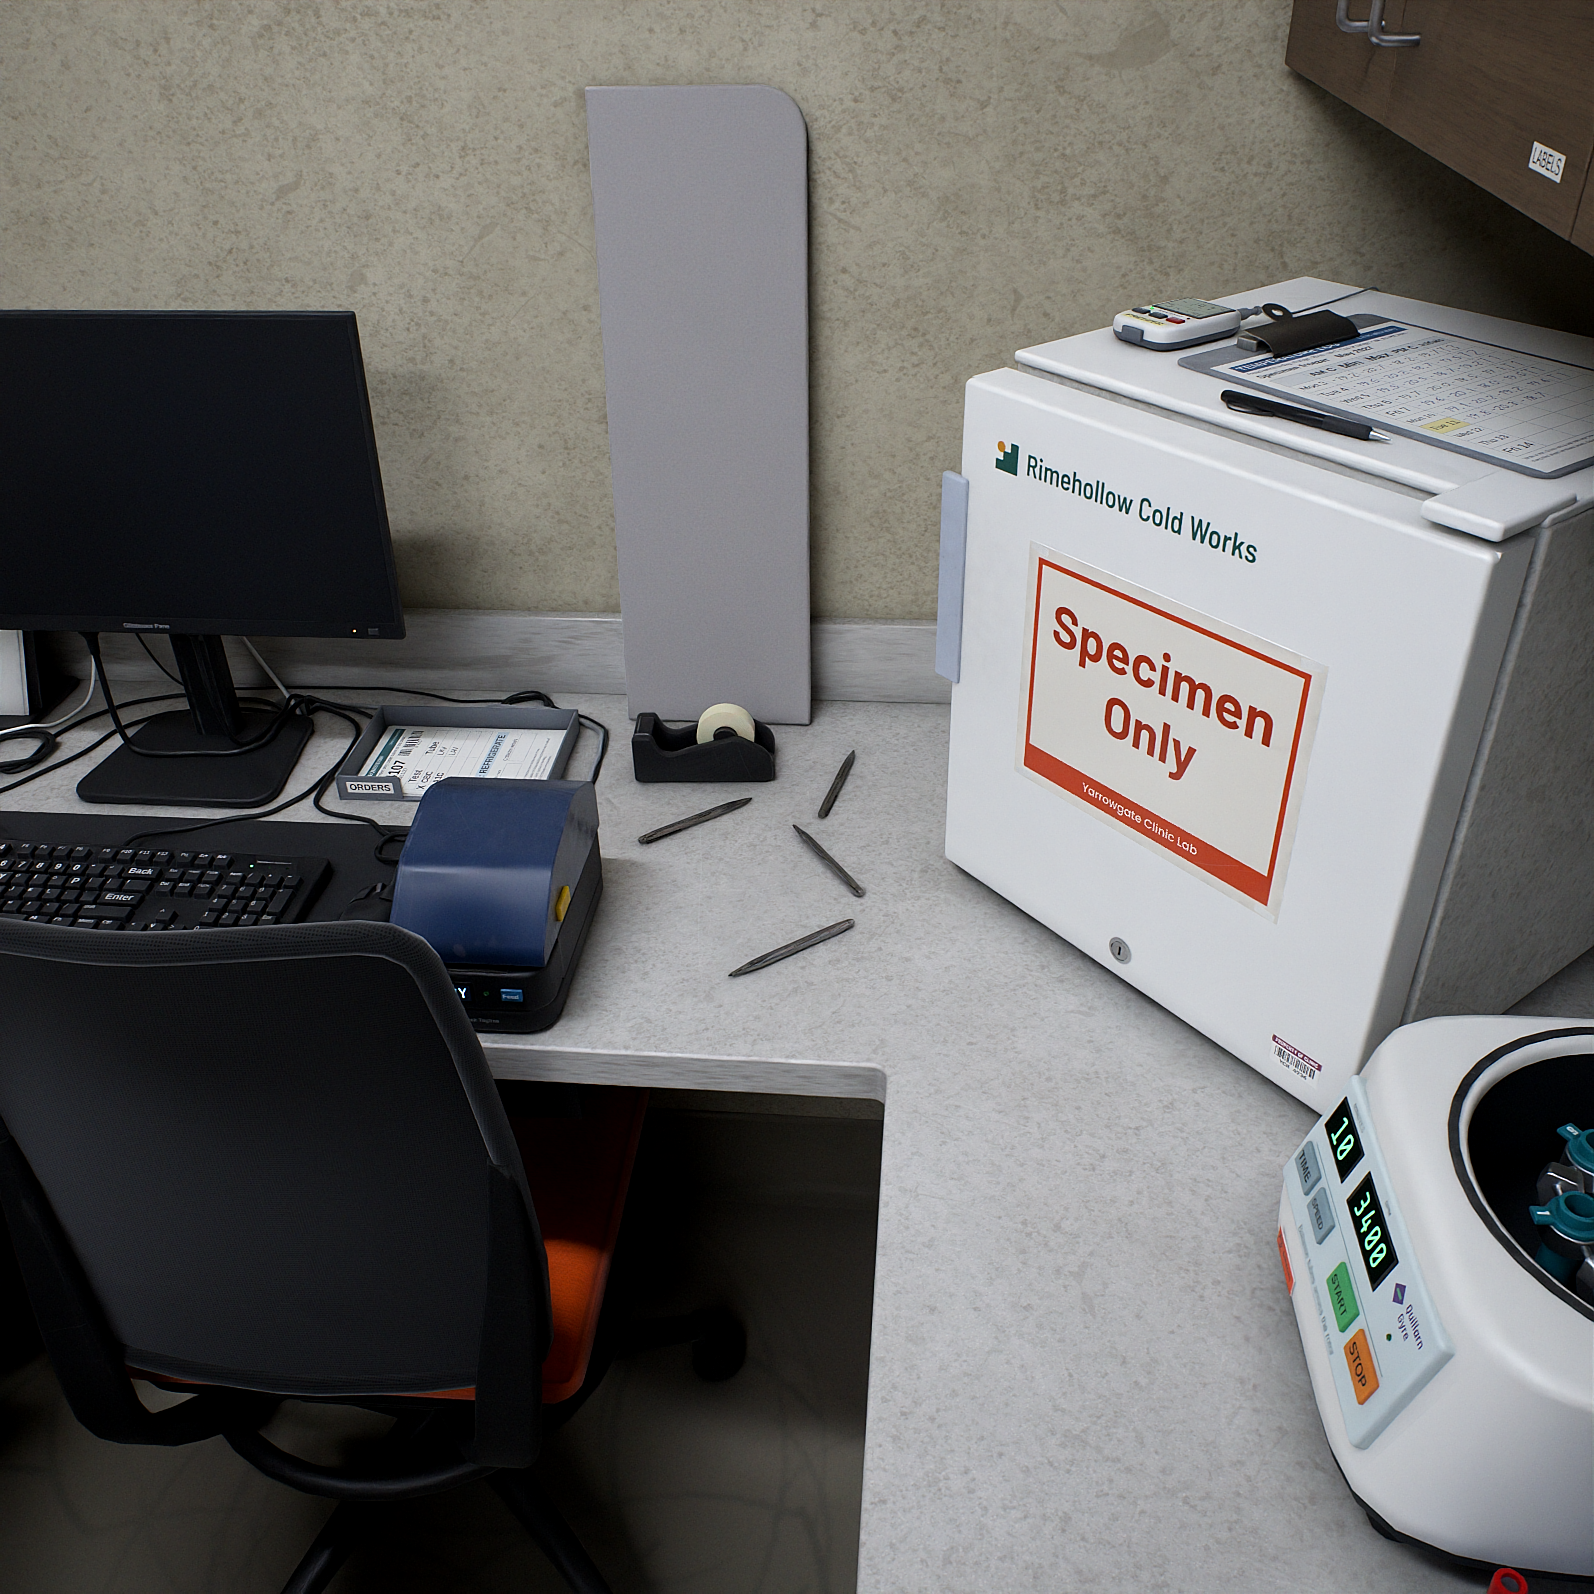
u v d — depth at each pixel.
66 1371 1.287
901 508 1.567
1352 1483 0.825
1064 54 1.312
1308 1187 0.936
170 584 1.443
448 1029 1.041
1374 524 0.881
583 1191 1.527
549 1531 1.592
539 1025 1.207
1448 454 0.934
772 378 1.461
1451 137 0.856
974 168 1.372
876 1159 2.125
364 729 1.652
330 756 1.603
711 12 1.321
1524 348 1.127
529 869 1.185
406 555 1.656
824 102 1.353
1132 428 1.026
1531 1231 0.968
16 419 1.373
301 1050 1.052
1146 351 1.142
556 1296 1.421
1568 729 1.005
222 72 1.390
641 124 1.365
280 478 1.376
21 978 1.013
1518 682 0.920
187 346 1.322
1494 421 0.975
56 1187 1.218
